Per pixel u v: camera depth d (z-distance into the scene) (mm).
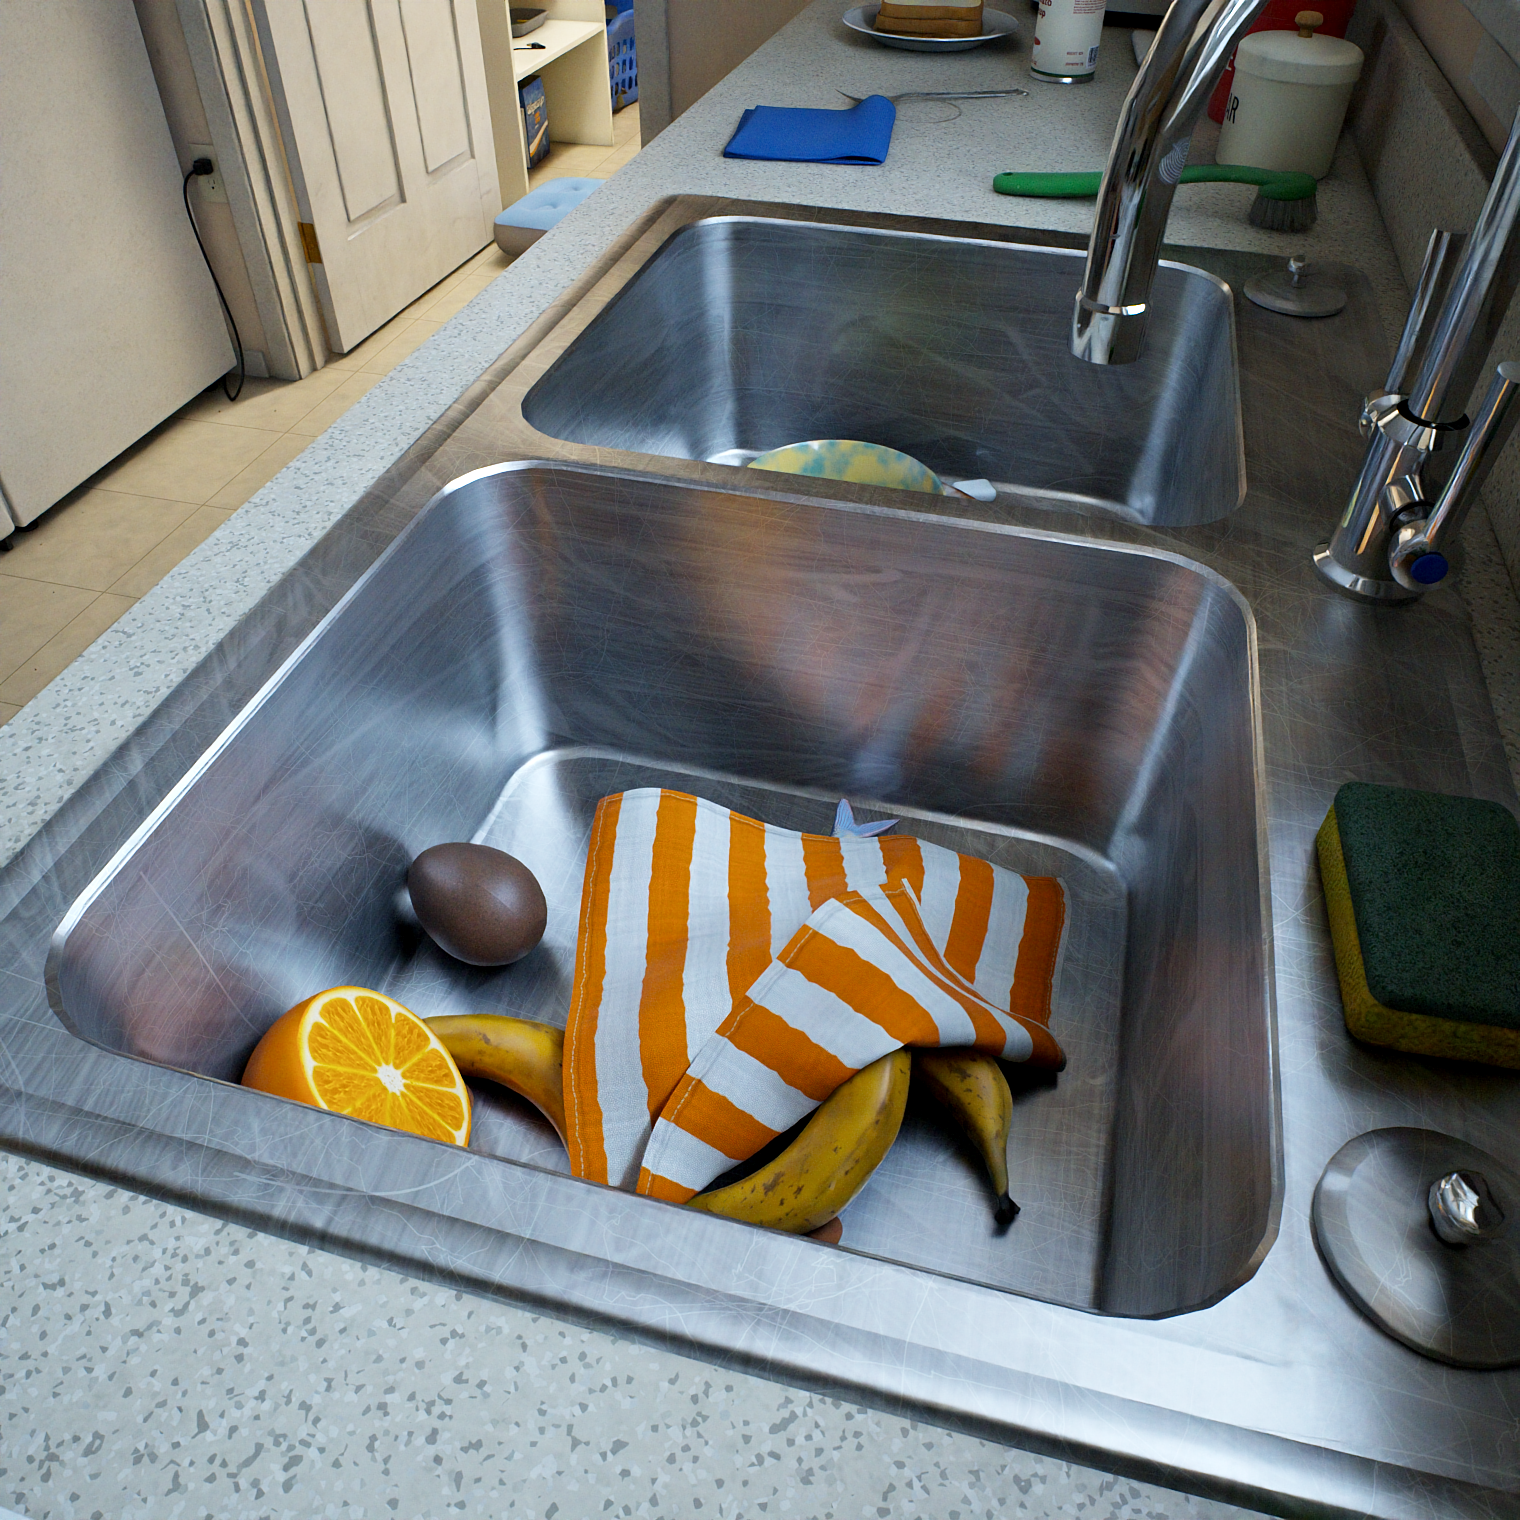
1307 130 956
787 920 586
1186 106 341
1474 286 457
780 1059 517
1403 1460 282
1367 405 564
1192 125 346
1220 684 557
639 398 853
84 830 433
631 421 844
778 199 939
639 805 633
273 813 507
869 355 945
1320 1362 299
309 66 2459
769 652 668
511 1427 290
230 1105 352
